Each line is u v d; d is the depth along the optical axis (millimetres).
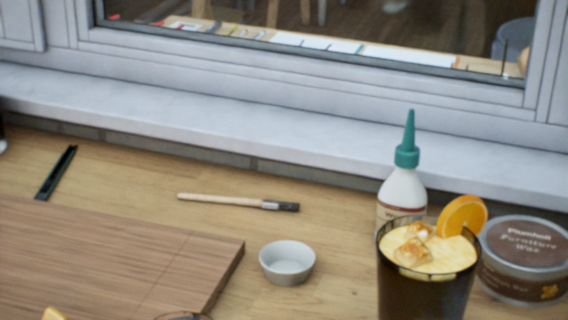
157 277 843
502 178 946
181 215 979
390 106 1046
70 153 1098
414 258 682
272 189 1037
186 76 1124
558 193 920
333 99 1068
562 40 940
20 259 864
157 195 1018
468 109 1014
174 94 1128
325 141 1016
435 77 1028
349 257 913
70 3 1131
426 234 712
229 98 1120
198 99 1115
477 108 1009
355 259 910
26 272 844
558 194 919
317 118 1073
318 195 1027
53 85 1145
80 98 1110
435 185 963
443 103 1021
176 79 1131
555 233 880
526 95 985
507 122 1005
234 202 998
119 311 794
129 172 1066
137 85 1152
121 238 903
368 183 1038
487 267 853
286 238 942
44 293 815
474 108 1011
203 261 869
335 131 1041
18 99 1108
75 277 839
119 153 1110
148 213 982
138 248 887
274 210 994
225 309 829
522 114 994
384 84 1038
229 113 1079
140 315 790
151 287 828
